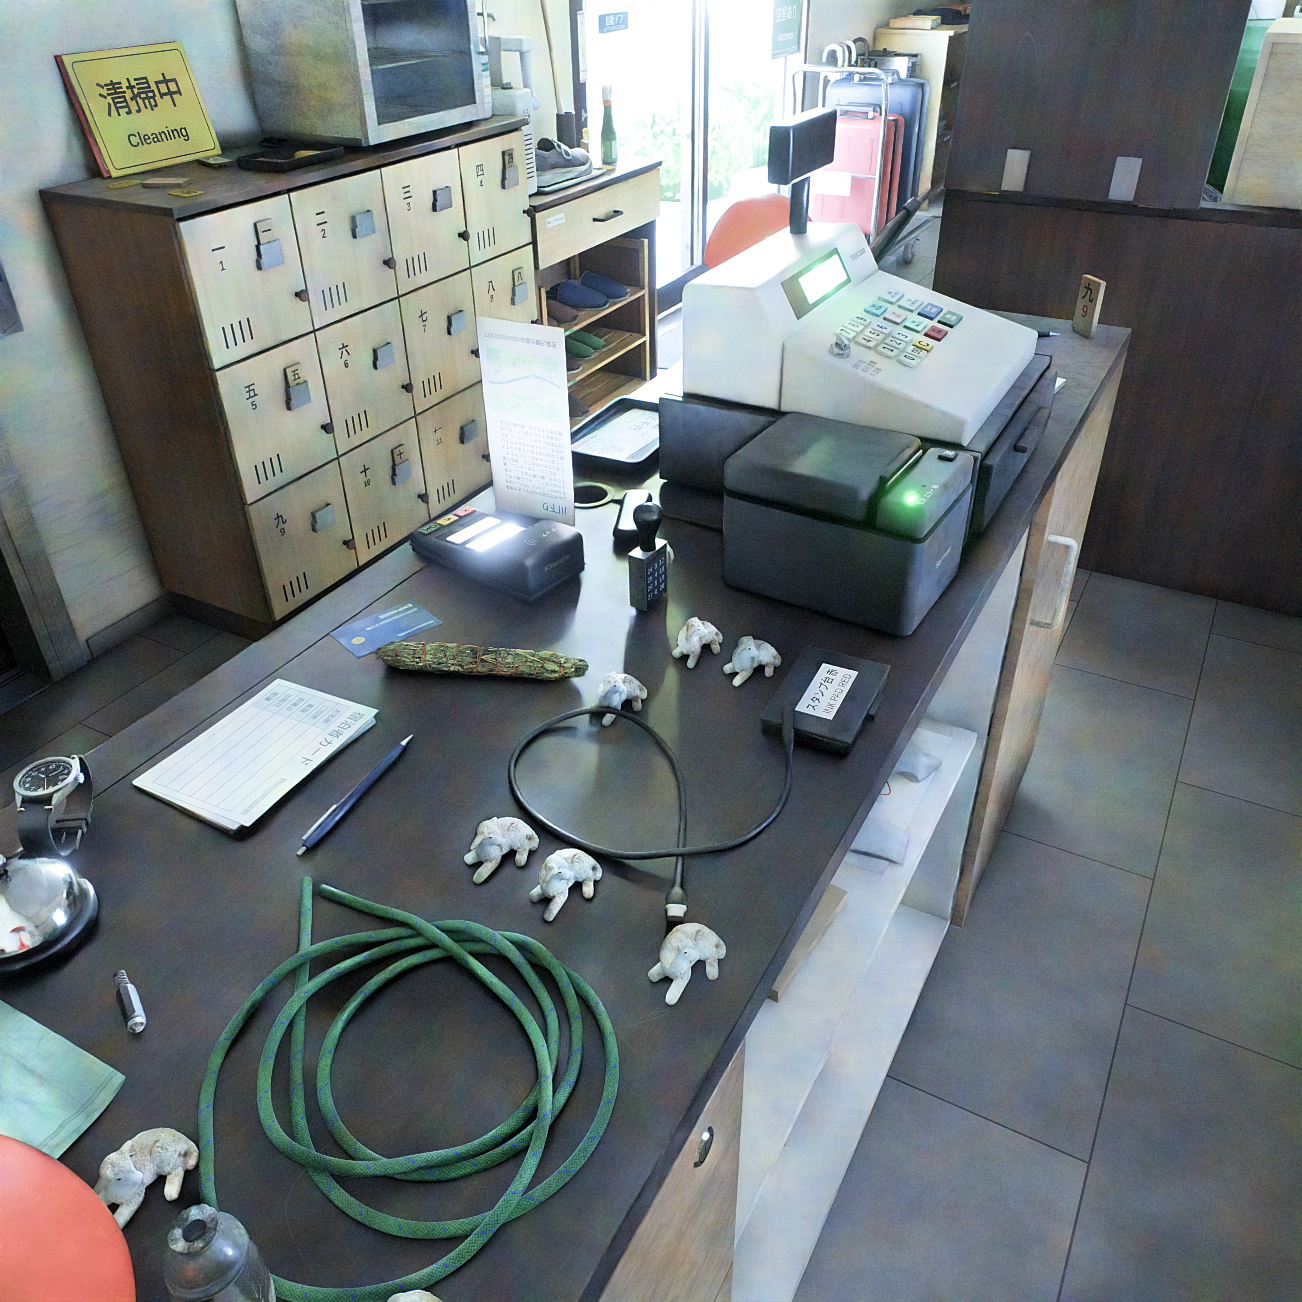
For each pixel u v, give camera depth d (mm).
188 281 2098
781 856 743
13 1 2040
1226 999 1716
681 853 734
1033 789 2131
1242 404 2456
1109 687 2405
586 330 3833
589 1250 526
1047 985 1744
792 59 5209
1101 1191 1463
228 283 2160
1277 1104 1565
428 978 662
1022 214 2482
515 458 1137
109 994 656
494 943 668
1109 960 1783
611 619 996
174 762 827
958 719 1540
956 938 1826
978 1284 1367
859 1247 1407
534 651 954
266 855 751
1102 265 2454
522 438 1119
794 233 1263
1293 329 2335
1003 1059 1633
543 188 3105
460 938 680
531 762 829
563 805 789
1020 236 2507
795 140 1164
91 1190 389
